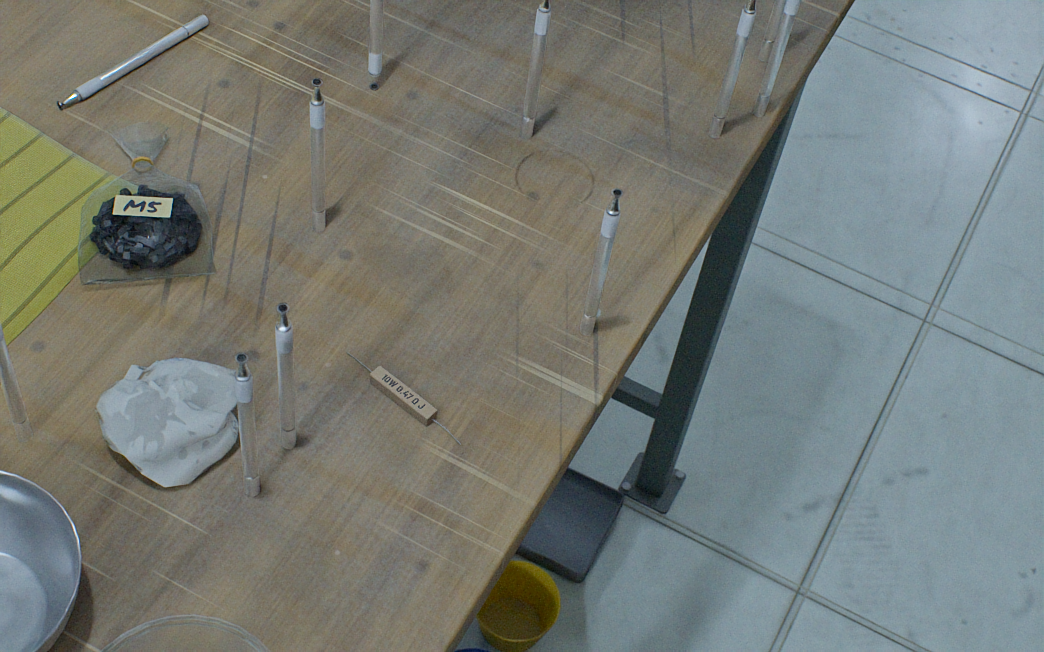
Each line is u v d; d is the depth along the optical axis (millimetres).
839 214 2250
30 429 917
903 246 2222
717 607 1835
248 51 1143
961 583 1886
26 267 999
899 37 2508
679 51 1187
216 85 1118
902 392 2059
